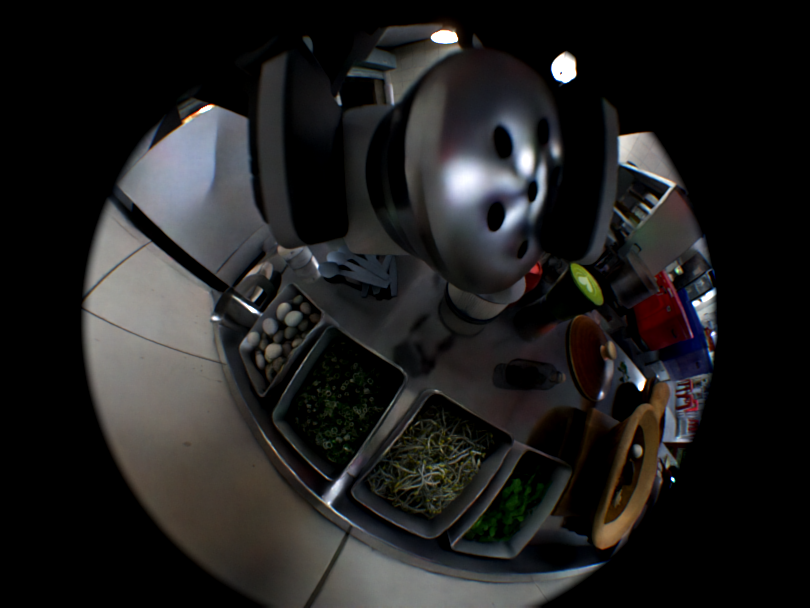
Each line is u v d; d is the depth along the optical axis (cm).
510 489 8.7
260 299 27.4
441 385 18.4
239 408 11.7
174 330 8.6
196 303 16.8
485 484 8.8
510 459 10.1
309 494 8.1
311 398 15.1
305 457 11.0
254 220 29.6
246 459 7.7
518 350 19.0
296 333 20.1
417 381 18.8
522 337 19.7
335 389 15.4
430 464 11.9
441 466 10.7
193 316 14.2
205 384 9.8
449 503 9.9
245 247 31.6
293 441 12.0
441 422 14.4
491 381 17.8
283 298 21.0
